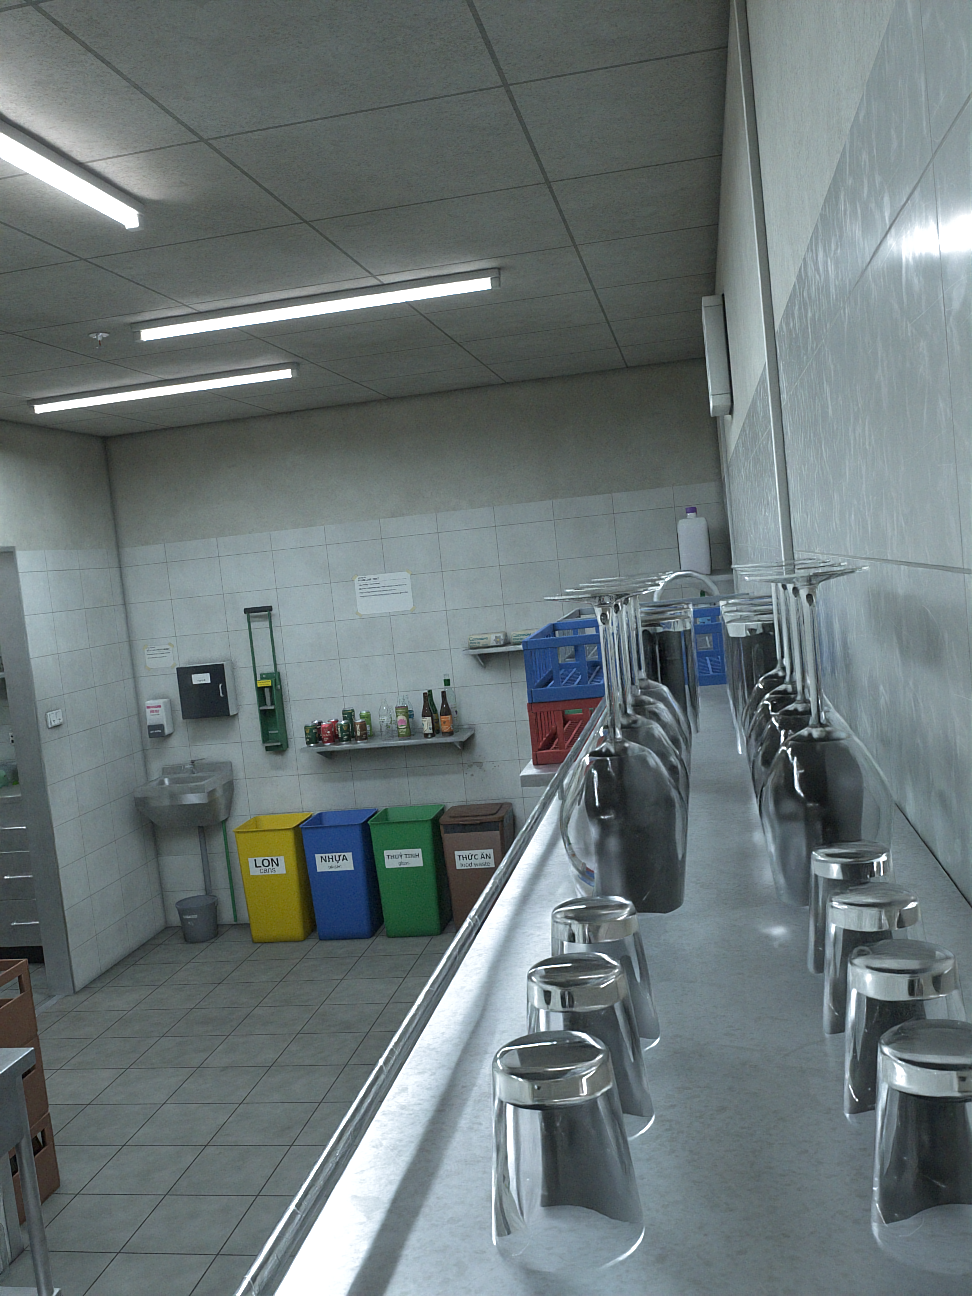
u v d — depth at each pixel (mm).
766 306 1612
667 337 4957
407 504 5954
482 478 5873
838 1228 345
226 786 6179
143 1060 4599
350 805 6168
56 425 5623
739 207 2170
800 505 1455
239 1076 4359
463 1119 438
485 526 5894
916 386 649
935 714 680
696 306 4358
